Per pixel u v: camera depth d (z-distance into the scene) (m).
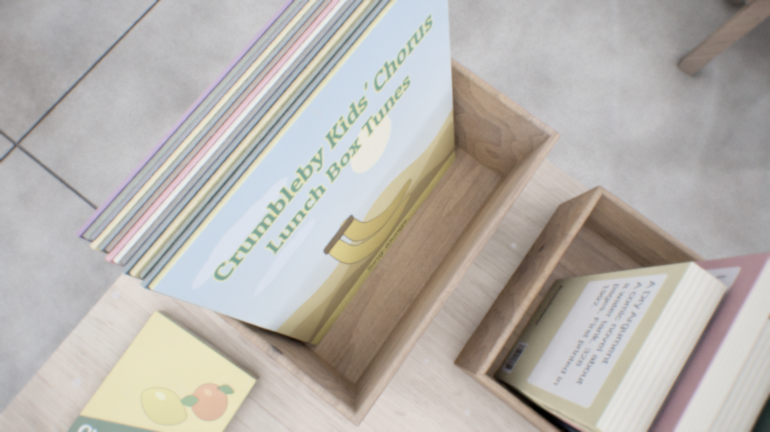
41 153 1.359
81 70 1.416
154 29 1.454
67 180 1.347
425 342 0.560
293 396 0.541
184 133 0.274
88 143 1.371
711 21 1.547
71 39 1.435
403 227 0.572
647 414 0.320
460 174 0.595
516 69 1.480
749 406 0.324
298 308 0.440
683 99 1.485
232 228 0.288
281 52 0.287
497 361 0.550
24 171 1.347
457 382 0.552
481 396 0.550
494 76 1.472
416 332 0.405
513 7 1.525
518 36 1.505
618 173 1.425
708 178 1.434
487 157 0.574
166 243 0.263
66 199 1.336
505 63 1.483
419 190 0.546
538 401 0.434
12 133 1.368
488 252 0.585
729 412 0.323
